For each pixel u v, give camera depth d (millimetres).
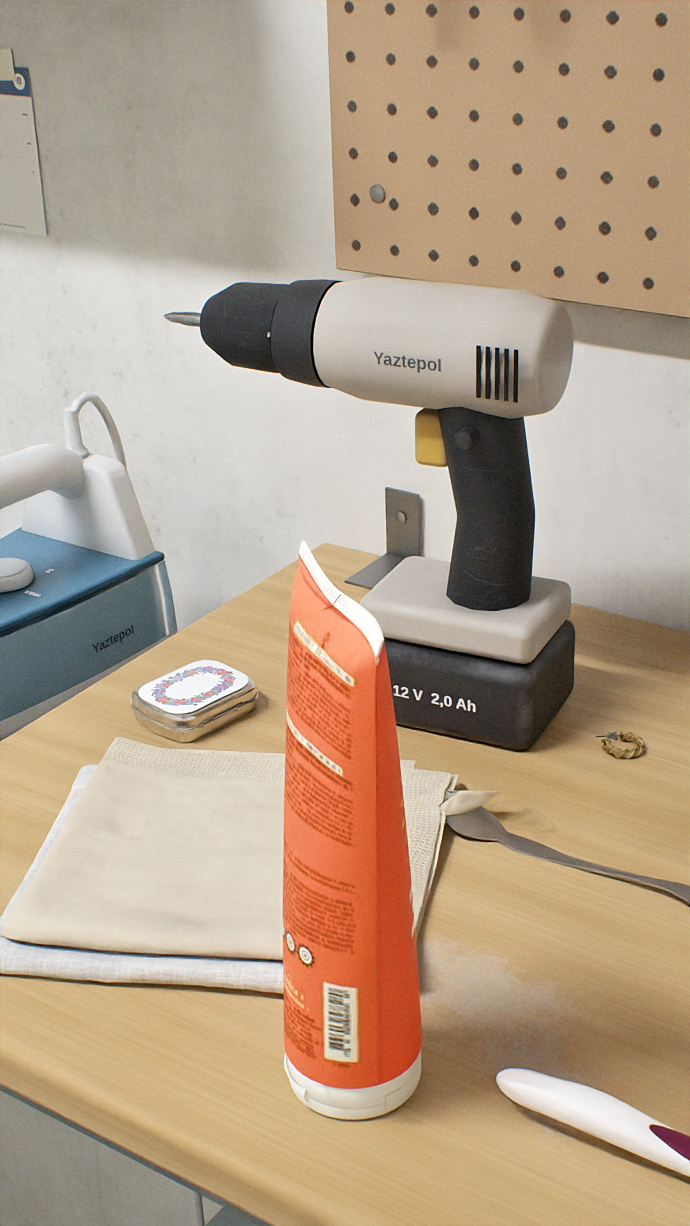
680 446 879
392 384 758
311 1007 567
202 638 927
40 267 1098
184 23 956
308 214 958
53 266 1091
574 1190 553
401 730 828
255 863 714
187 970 650
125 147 1017
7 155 1074
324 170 940
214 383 1050
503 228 863
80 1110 611
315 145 937
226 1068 612
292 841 549
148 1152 595
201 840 731
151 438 1101
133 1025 636
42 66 1029
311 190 950
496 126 843
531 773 788
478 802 746
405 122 872
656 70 784
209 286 1021
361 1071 573
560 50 807
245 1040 626
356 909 539
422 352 742
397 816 533
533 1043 619
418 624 801
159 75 980
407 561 849
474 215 870
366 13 860
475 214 870
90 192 1047
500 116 840
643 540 914
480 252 877
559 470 928
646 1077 600
